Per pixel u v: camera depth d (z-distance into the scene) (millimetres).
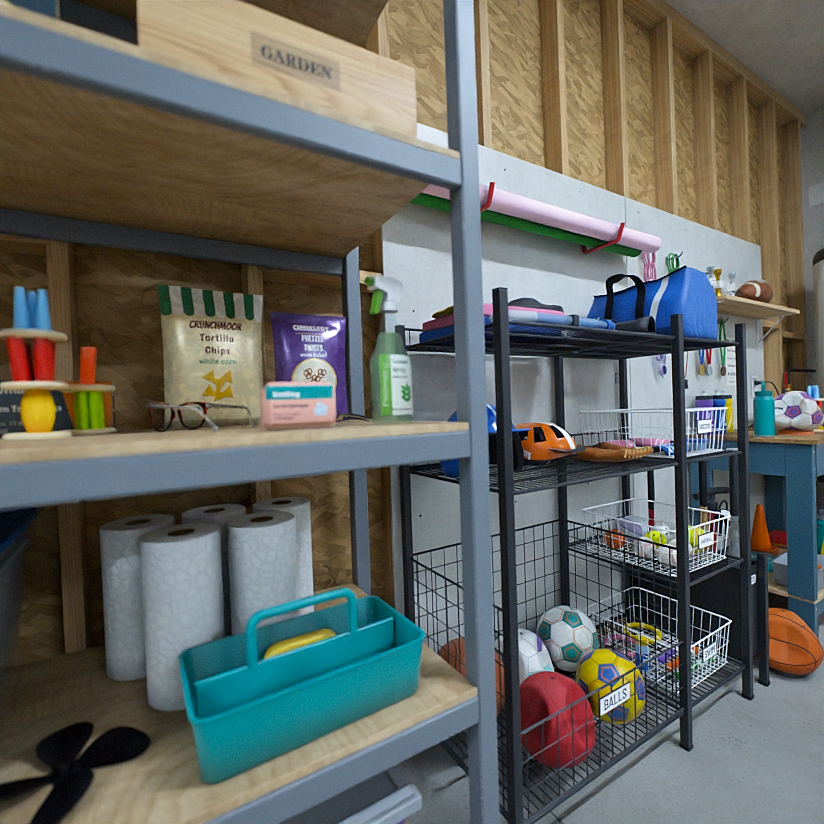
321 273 1172
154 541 718
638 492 1951
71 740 642
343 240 1065
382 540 1407
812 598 1751
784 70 2600
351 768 621
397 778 729
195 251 1005
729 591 1536
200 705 630
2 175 724
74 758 612
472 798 768
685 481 1262
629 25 2114
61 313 920
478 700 744
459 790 1169
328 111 614
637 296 1447
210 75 535
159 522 844
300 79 630
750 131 2775
